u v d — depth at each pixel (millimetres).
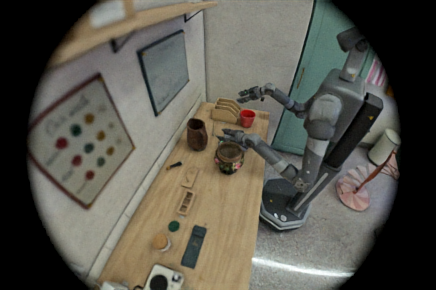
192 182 856
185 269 599
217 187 848
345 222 1532
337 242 1406
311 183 716
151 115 755
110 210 604
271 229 1531
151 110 747
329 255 1333
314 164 683
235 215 749
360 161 2079
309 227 1526
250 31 1045
